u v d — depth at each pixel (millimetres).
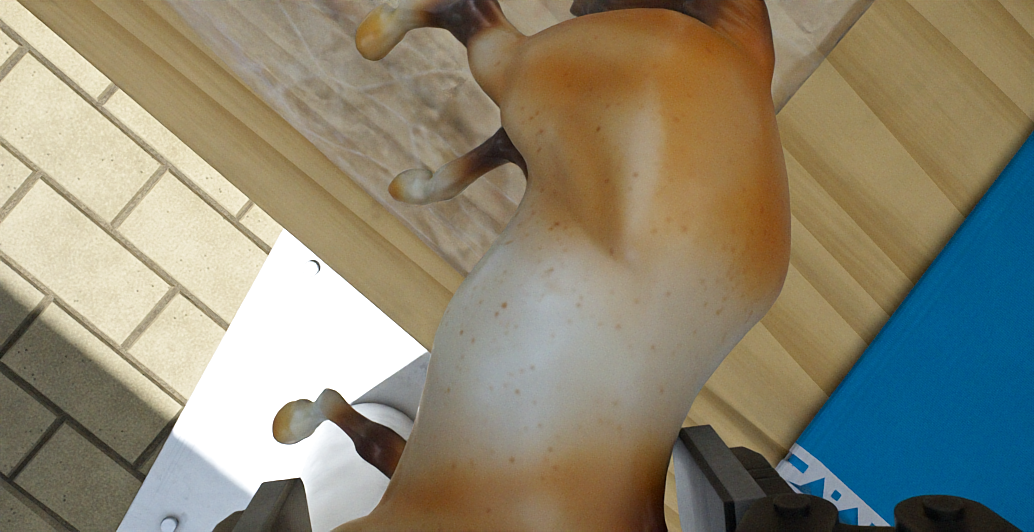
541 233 159
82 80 1030
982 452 358
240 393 1063
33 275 1041
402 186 250
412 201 249
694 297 151
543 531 146
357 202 336
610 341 149
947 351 356
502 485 151
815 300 360
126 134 1041
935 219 364
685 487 163
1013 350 356
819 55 353
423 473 163
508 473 150
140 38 323
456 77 337
